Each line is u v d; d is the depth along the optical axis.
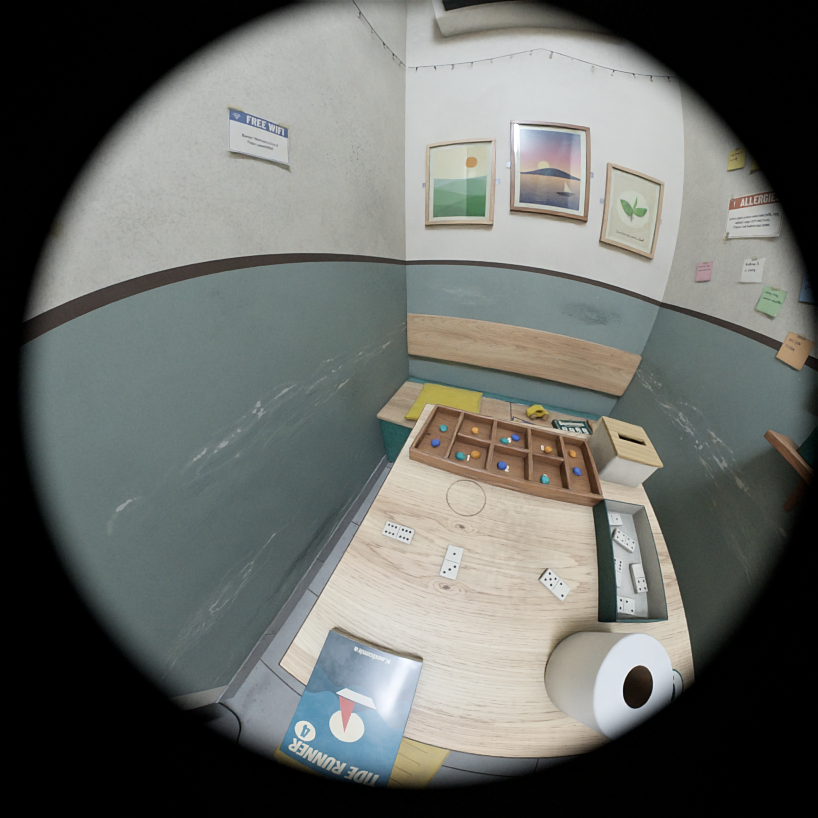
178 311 0.165
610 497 0.251
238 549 0.280
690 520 0.195
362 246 0.550
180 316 0.171
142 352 0.123
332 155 0.295
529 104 0.256
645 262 0.421
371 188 0.477
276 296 0.341
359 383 0.735
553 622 0.115
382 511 0.280
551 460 0.325
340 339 0.583
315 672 0.067
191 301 0.182
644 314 0.521
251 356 0.321
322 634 0.113
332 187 0.351
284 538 0.432
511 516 0.263
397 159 0.520
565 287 0.646
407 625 0.137
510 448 0.354
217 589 0.192
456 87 0.281
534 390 0.950
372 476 0.977
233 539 0.273
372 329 0.740
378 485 1.018
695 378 0.298
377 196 0.519
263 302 0.316
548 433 0.382
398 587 0.180
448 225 0.695
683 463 0.293
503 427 0.427
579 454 0.343
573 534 0.214
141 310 0.109
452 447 0.373
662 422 0.431
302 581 0.484
